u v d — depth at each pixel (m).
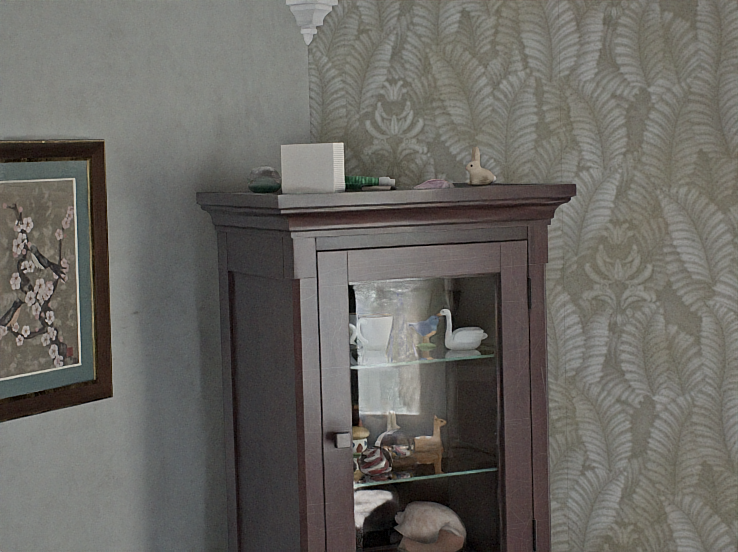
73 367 2.969
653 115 3.264
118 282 3.102
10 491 2.850
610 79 3.306
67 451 2.980
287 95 3.606
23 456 2.878
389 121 3.581
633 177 3.297
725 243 3.209
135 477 3.155
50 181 2.904
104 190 3.008
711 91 3.199
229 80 3.411
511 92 3.422
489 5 3.432
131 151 3.130
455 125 3.497
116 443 3.103
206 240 3.348
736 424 3.227
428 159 3.538
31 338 2.872
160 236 3.213
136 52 3.139
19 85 2.856
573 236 3.376
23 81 2.865
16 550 2.866
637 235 3.303
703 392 3.257
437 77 3.510
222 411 3.406
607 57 3.305
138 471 3.163
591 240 3.356
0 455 2.827
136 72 3.140
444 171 3.520
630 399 3.340
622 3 3.279
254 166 3.497
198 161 3.320
